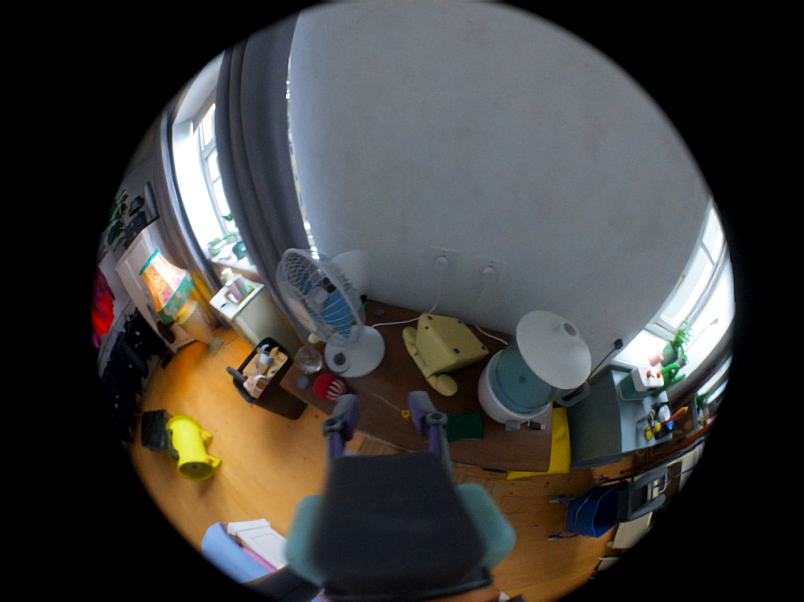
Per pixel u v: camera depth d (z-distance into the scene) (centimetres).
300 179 43.7
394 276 61.0
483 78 15.9
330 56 13.4
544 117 17.8
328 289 41.6
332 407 41.6
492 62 12.0
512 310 54.5
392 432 38.3
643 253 23.5
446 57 13.6
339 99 24.5
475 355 43.7
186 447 41.0
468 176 33.5
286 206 39.4
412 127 28.5
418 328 46.7
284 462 82.8
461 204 38.6
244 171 26.8
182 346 129.8
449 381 43.7
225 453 72.0
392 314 64.0
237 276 76.7
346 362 48.0
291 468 81.1
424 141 30.4
